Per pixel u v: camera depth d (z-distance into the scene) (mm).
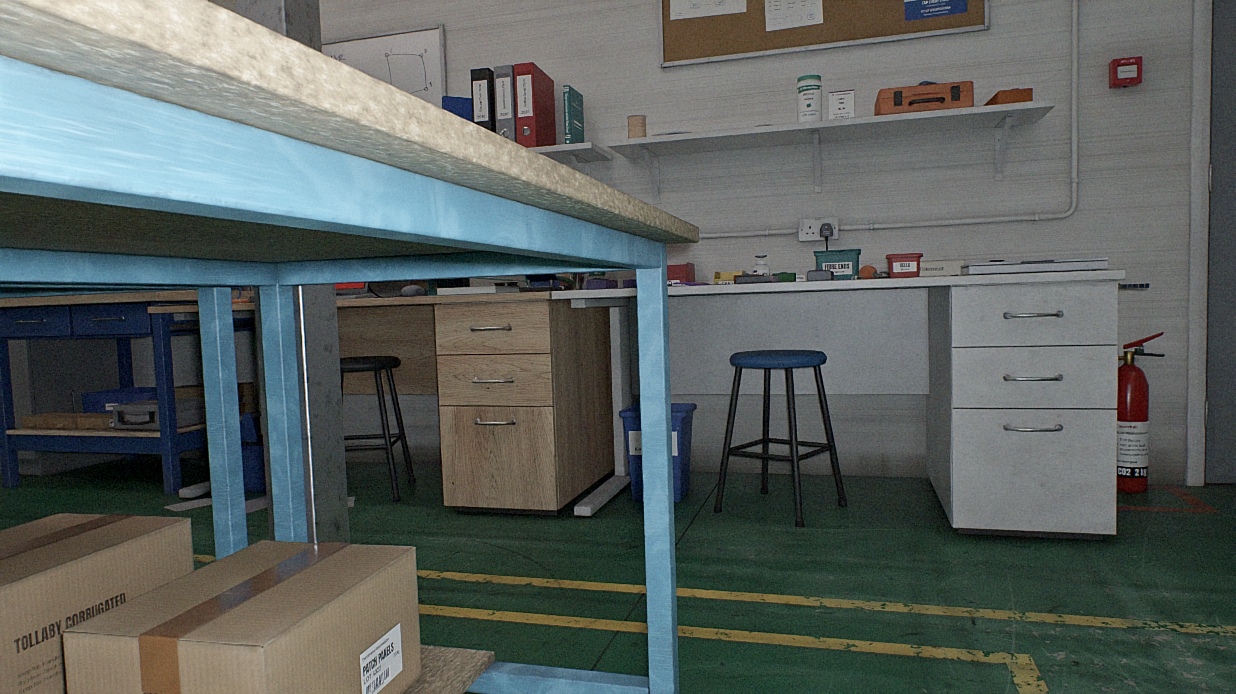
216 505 1287
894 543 2216
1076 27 2726
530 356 2556
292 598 931
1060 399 2140
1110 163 2747
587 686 1129
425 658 1189
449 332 2629
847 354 2877
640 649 1595
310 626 879
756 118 3064
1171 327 2733
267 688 808
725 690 1416
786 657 1538
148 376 3972
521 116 3029
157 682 831
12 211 567
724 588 1915
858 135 2898
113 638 843
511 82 3030
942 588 1868
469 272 1133
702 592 1892
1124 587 1837
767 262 3093
